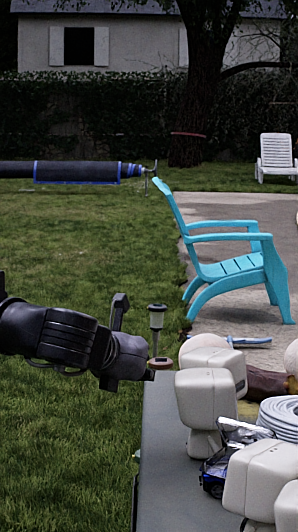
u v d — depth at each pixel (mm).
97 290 6086
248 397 1553
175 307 5418
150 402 1553
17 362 4293
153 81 22464
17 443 3215
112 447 3232
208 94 19783
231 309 5616
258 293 6128
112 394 3805
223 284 5219
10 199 12389
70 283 6281
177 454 1312
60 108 22660
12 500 2756
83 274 6736
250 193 13944
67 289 6160
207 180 16121
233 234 5064
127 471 2954
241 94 21839
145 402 1561
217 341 1627
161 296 5962
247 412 1498
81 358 1138
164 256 7375
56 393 3853
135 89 22436
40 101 22549
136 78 22560
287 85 21913
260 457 968
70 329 1132
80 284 6282
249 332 5026
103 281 6425
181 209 11437
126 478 2952
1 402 3705
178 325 5042
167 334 4965
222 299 5916
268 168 15692
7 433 3365
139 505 1144
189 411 1255
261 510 957
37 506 2713
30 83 22356
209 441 1272
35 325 1167
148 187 14396
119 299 1273
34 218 10164
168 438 1378
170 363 3107
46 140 22823
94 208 11306
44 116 22681
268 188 14633
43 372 4136
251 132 22590
